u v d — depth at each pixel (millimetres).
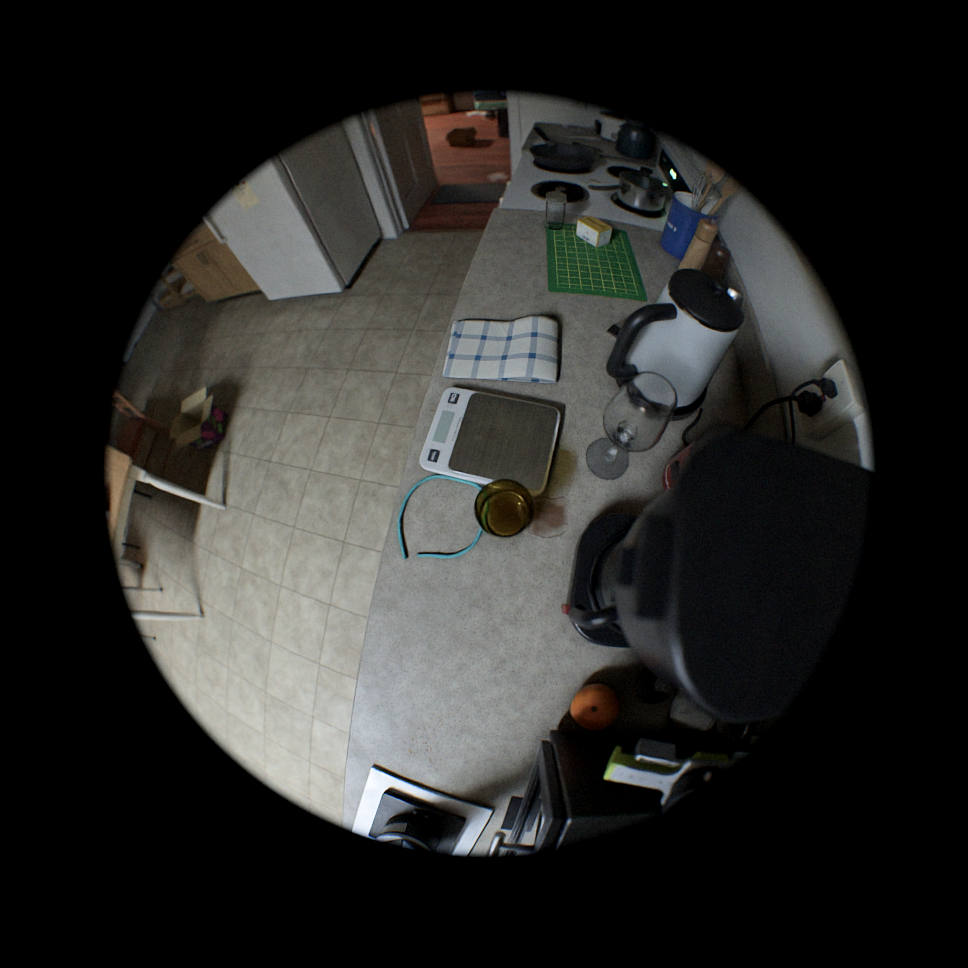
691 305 342
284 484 1553
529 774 373
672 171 693
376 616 470
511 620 455
